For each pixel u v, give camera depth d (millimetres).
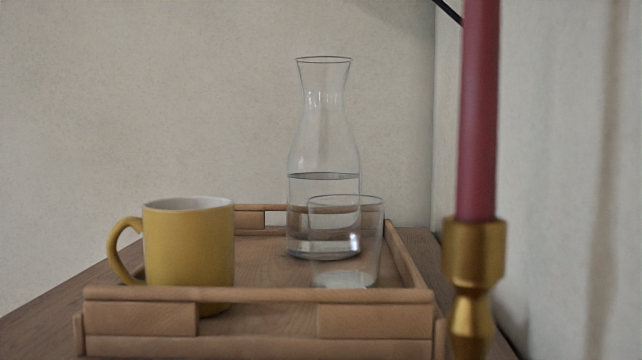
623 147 269
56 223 980
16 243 990
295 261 645
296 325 445
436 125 880
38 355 402
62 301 523
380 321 390
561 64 350
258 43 920
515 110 451
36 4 934
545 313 376
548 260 371
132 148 955
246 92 931
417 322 390
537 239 394
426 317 389
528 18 417
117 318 395
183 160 952
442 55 824
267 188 949
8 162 972
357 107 923
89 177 966
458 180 269
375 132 926
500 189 495
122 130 952
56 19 936
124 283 464
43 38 941
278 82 926
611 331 279
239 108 935
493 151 262
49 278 994
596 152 299
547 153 375
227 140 943
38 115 958
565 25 344
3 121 963
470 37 257
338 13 906
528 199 416
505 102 481
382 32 906
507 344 426
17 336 437
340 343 393
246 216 782
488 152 260
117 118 950
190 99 938
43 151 965
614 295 276
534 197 402
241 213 781
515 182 450
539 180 391
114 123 952
